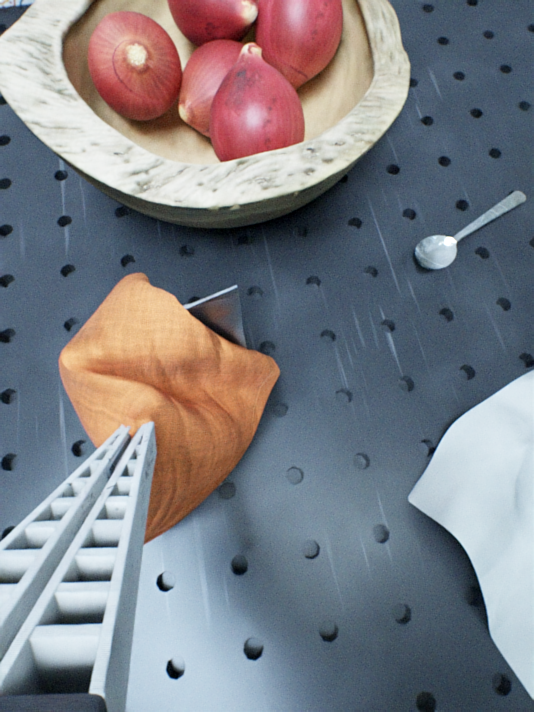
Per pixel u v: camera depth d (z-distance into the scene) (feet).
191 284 1.222
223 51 1.100
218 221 1.024
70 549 0.344
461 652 0.947
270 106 0.966
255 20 1.148
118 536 0.375
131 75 1.036
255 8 1.094
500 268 1.253
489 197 1.331
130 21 1.030
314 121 1.304
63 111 0.934
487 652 0.948
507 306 1.233
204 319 0.692
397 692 0.922
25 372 1.133
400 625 0.962
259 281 1.228
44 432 1.085
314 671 0.932
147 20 1.055
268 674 0.929
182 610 0.965
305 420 1.104
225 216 0.990
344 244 1.271
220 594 0.976
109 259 1.244
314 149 0.949
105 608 0.309
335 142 0.960
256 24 1.142
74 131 0.925
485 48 1.533
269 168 0.925
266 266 1.244
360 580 0.989
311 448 1.082
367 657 0.942
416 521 1.031
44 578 0.332
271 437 1.089
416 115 1.431
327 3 1.080
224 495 1.081
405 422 1.106
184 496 0.743
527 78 1.490
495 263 1.258
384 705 0.915
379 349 1.168
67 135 0.922
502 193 1.337
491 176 1.357
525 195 1.335
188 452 0.681
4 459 1.071
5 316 1.183
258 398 0.917
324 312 1.201
